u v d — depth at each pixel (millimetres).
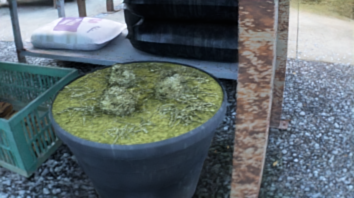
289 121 1074
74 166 917
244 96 328
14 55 1870
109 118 639
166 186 654
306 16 2325
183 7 1140
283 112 1132
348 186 726
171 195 689
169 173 632
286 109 1149
